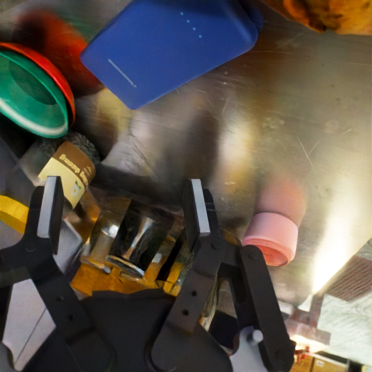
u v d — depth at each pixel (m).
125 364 0.119
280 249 0.343
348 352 3.959
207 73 0.242
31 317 0.582
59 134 0.335
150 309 0.134
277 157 0.288
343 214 0.317
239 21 0.183
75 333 0.117
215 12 0.182
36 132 0.351
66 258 0.645
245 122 0.269
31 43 0.290
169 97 0.280
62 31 0.263
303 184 0.304
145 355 0.121
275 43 0.200
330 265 0.417
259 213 0.375
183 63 0.223
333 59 0.193
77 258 0.687
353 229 0.331
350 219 0.319
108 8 0.227
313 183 0.297
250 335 0.136
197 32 0.198
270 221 0.357
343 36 0.178
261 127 0.266
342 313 2.852
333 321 3.137
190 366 0.122
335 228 0.343
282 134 0.263
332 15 0.115
